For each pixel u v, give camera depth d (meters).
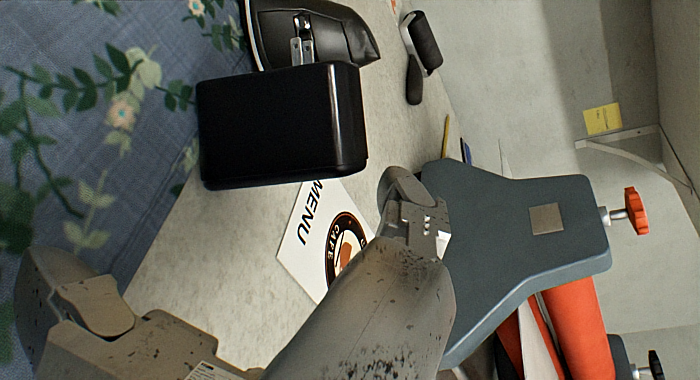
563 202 0.504
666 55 0.841
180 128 0.247
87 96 0.201
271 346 0.276
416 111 0.702
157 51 0.245
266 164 0.240
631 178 1.133
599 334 0.593
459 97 0.995
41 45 0.187
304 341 0.119
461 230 0.516
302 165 0.236
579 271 0.454
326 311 0.126
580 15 0.878
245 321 0.260
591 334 0.578
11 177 0.167
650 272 1.362
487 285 0.456
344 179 0.419
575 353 0.605
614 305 1.469
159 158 0.230
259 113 0.243
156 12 0.251
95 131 0.201
